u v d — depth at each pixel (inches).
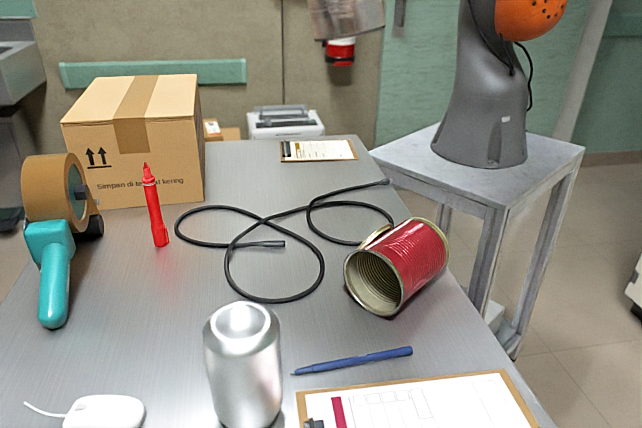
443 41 91.69
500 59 39.69
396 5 86.61
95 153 29.22
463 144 43.18
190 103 31.38
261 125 81.54
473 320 22.47
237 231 29.13
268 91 96.07
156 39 87.36
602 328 69.20
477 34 41.13
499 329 60.48
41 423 17.33
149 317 22.32
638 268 67.08
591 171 118.33
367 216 30.98
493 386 18.94
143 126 29.01
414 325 22.11
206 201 32.46
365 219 30.64
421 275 22.13
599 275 80.48
